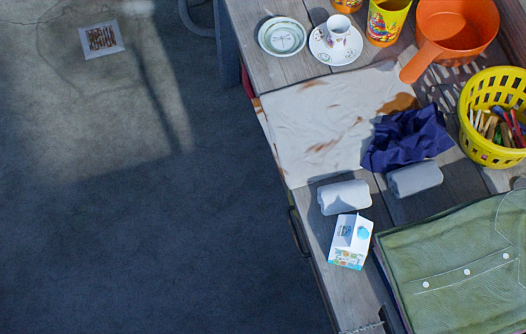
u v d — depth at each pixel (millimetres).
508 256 1263
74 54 2542
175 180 2339
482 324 1218
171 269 2218
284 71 1557
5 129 2423
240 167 2355
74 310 2170
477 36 1581
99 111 2446
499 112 1476
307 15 1616
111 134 2410
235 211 2292
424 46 1486
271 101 1518
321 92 1525
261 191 2319
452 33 1585
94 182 2340
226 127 2416
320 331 2133
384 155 1427
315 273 2039
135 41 2560
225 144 2390
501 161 1407
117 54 2539
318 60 1567
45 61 2532
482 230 1287
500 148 1339
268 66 1563
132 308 2170
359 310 1343
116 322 2153
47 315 2164
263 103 1516
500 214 1294
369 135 1484
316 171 1452
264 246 2243
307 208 1427
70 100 2465
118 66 2519
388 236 1291
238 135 2403
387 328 849
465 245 1276
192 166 2359
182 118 2432
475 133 1352
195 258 2231
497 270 1256
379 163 1432
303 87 1530
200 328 2142
